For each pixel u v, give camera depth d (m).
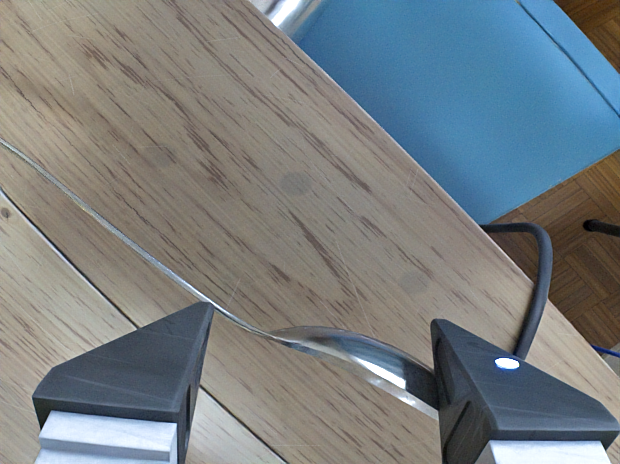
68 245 0.258
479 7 0.590
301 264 0.267
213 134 0.264
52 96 0.258
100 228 0.259
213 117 0.265
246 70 0.266
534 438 0.116
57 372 0.119
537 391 0.130
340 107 0.270
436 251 0.272
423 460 0.270
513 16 0.593
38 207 0.257
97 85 0.260
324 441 0.266
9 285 0.255
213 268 0.263
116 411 0.111
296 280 0.266
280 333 0.168
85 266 0.258
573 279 1.063
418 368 0.158
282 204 0.266
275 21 0.505
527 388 0.131
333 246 0.268
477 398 0.127
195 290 0.175
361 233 0.269
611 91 0.601
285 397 0.265
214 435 0.261
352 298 0.268
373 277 0.269
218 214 0.264
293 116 0.268
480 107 0.587
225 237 0.264
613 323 1.069
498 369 0.141
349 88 0.575
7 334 0.254
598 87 0.600
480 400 0.125
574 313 1.062
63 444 0.106
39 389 0.112
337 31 0.576
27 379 0.254
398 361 0.156
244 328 0.172
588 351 0.278
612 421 0.117
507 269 0.275
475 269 0.274
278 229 0.266
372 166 0.270
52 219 0.257
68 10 0.259
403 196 0.271
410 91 0.581
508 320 0.275
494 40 0.590
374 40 0.579
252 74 0.266
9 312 0.255
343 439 0.267
